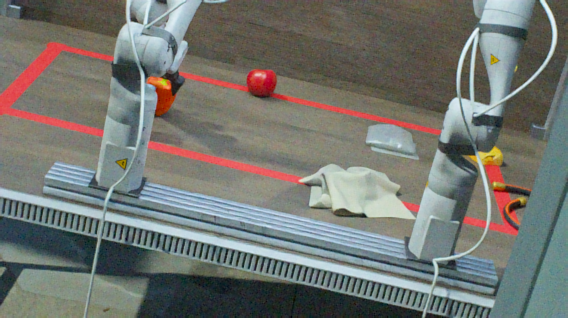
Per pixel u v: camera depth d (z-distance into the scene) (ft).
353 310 12.546
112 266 12.252
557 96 10.611
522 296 2.240
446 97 10.806
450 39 10.600
